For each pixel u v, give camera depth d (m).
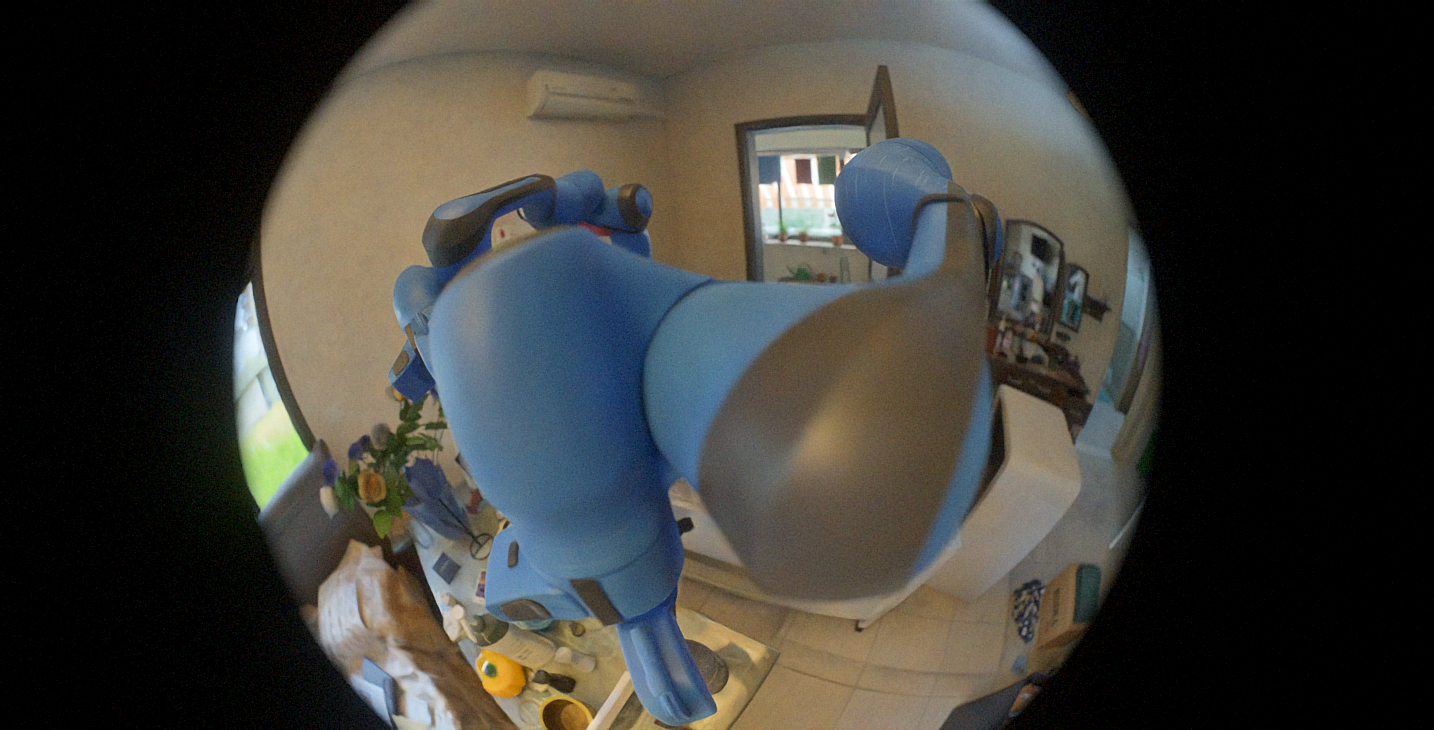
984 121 0.745
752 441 0.058
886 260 0.200
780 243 3.851
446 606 0.395
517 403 0.076
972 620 0.609
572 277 0.085
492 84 0.828
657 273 0.118
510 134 1.091
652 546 0.120
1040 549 0.651
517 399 0.076
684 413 0.088
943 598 0.794
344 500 0.271
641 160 1.960
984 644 0.455
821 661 0.756
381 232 0.702
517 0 0.360
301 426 0.403
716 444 0.069
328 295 0.520
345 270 0.580
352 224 0.539
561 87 1.045
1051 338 1.042
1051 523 0.368
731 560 0.995
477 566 0.546
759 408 0.059
